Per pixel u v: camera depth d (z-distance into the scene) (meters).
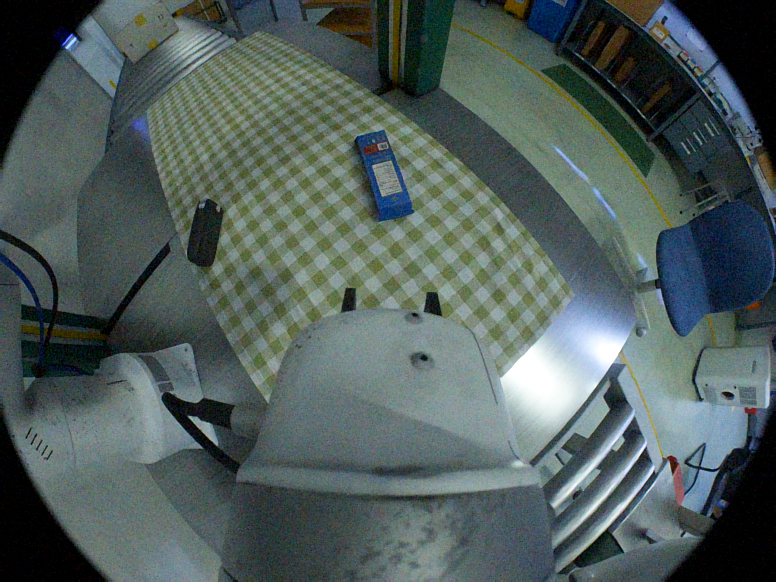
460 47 1.376
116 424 0.118
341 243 0.269
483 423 0.052
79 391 0.095
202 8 1.260
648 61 0.895
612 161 1.206
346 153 0.289
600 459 0.222
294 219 0.274
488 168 0.287
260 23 1.543
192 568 0.186
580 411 0.268
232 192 0.282
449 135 0.296
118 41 0.309
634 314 0.260
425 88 0.299
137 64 0.475
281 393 0.061
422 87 0.294
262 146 0.294
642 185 1.185
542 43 1.479
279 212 0.276
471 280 0.262
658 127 1.095
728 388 0.558
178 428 0.183
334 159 0.288
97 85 0.564
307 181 0.282
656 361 0.973
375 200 0.258
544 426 0.235
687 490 0.697
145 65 0.453
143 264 0.268
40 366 0.069
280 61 0.334
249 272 0.264
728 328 0.978
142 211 0.283
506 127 1.214
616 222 1.121
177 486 0.212
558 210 0.279
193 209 0.279
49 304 0.234
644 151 1.248
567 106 1.285
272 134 0.297
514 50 1.406
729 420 0.779
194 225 0.237
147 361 0.187
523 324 0.254
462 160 0.289
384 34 0.238
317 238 0.270
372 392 0.054
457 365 0.064
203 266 0.256
